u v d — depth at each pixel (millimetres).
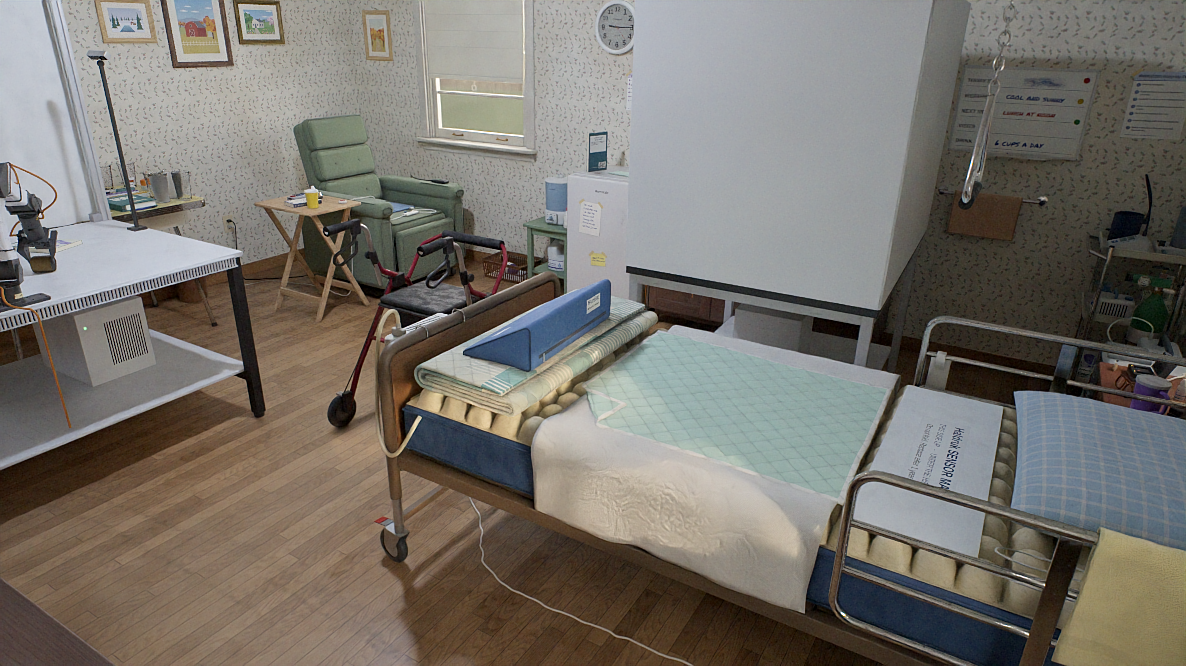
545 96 4791
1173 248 3160
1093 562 1227
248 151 4960
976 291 3831
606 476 1799
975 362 2178
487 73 4971
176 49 4411
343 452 3027
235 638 2101
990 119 1567
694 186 2500
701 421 1963
